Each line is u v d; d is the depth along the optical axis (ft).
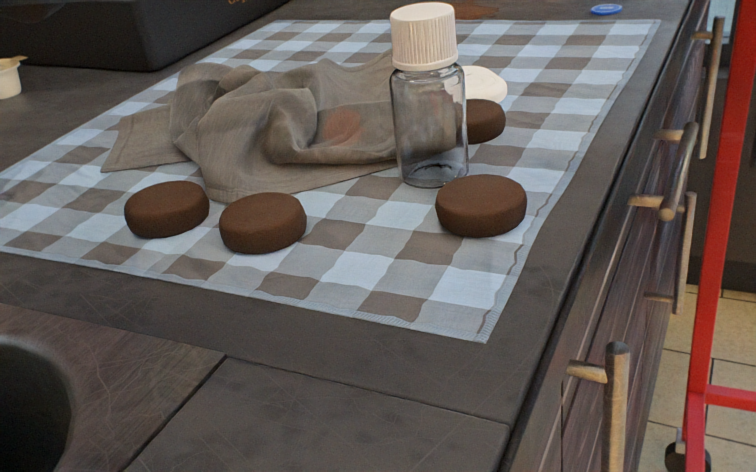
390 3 2.476
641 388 3.597
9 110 1.953
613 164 1.316
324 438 0.836
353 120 1.527
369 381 0.907
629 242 2.391
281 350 0.978
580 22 2.031
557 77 1.704
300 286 1.096
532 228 1.158
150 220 1.244
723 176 3.334
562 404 1.642
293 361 0.956
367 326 1.000
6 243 1.320
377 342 0.968
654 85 1.635
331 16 2.424
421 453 0.801
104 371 0.978
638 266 2.749
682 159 2.093
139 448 0.855
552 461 1.603
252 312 1.059
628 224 2.303
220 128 1.399
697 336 3.794
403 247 1.156
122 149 1.614
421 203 1.271
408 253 1.139
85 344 1.034
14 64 2.035
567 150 1.379
